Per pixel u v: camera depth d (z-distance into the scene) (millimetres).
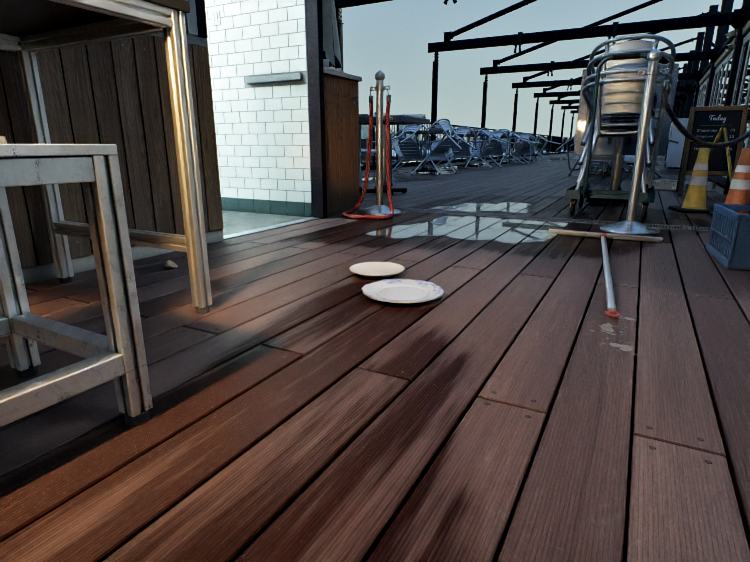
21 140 1635
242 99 3351
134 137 1994
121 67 1908
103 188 737
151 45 2008
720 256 2033
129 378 819
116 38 1342
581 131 4215
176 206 2219
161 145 2110
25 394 681
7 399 663
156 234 1431
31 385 699
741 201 3262
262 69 3215
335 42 4833
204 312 1417
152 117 2054
